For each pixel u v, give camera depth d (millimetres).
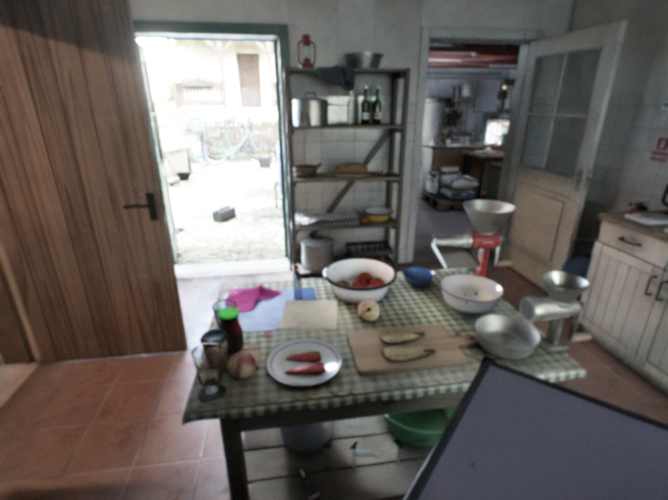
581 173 2827
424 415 1745
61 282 2231
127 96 1942
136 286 2309
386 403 1204
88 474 1695
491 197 4482
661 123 2587
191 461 1755
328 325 1436
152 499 1587
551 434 608
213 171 9195
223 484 1649
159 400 2115
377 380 1153
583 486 526
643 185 2739
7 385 2231
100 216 2132
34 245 2134
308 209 3564
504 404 668
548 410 655
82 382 2253
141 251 2237
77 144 1986
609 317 2431
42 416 2009
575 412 650
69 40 1822
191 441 1859
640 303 2213
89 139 1986
